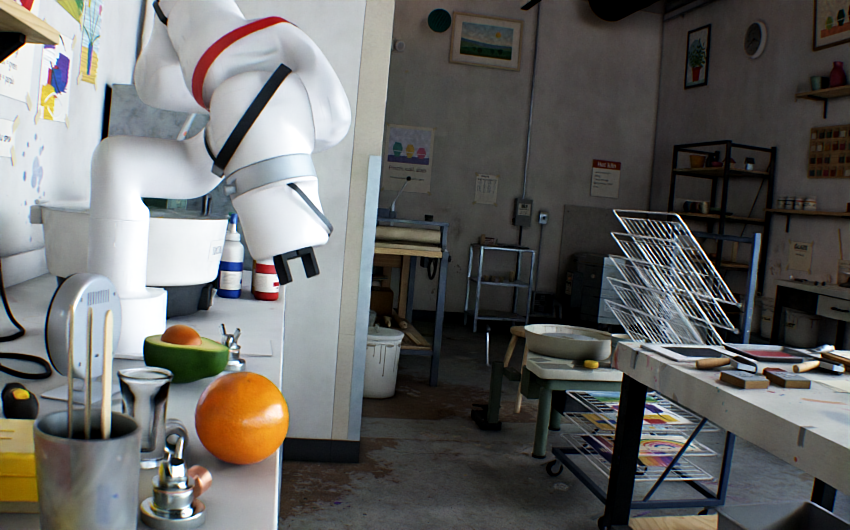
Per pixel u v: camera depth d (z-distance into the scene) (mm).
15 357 907
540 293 7703
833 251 5019
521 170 7685
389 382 4538
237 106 650
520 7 7068
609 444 3225
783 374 1898
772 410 1592
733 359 2066
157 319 1029
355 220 3268
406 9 7353
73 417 458
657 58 7817
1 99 1373
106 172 971
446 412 4335
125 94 2192
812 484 3425
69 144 1876
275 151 654
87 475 410
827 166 5103
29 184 1592
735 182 6330
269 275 1615
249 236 664
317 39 3172
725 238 2965
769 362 2197
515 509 2971
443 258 4847
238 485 597
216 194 2264
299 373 3287
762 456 3855
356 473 3232
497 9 7497
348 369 3321
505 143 7634
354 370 3324
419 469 3353
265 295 1617
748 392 1762
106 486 417
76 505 410
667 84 7658
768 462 3753
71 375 429
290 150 661
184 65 723
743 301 5553
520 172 7685
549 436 4015
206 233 1285
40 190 1674
